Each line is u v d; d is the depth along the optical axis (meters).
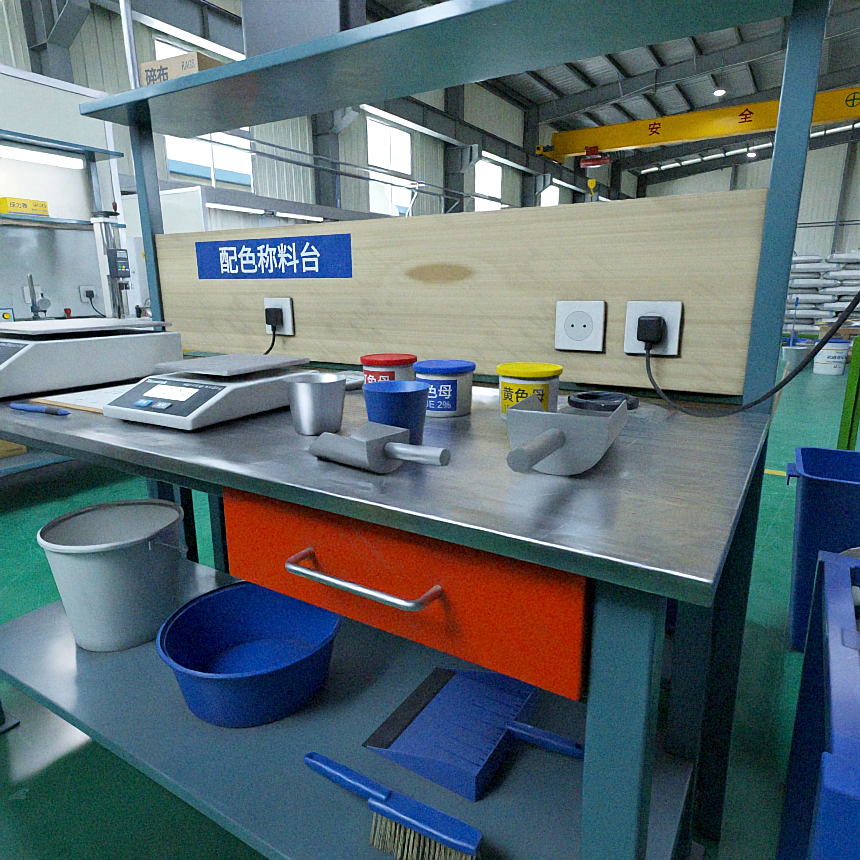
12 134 2.747
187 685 1.036
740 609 0.980
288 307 1.373
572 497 0.551
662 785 0.927
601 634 0.490
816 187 28.513
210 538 2.362
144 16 8.121
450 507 0.528
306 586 0.656
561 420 0.600
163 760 0.982
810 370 6.662
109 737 1.033
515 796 0.907
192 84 1.226
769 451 3.523
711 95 21.062
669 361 0.970
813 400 5.005
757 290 0.878
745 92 21.141
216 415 0.811
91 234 3.351
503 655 0.534
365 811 0.883
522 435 0.621
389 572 0.587
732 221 0.886
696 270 0.923
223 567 1.854
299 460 0.672
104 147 3.396
